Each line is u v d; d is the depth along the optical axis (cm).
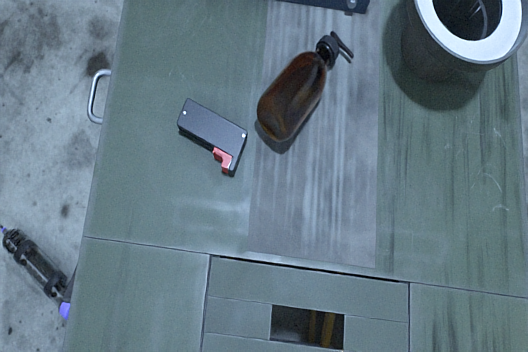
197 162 56.2
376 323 53.0
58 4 120.7
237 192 55.6
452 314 53.7
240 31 60.9
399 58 61.4
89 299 51.6
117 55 58.9
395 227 55.8
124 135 56.4
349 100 59.4
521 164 58.9
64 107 114.0
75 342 50.4
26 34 118.0
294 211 55.4
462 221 56.5
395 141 58.5
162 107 57.6
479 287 54.7
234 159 53.6
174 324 51.5
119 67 58.5
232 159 53.6
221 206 55.1
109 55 118.1
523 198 57.8
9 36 117.6
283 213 55.3
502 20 51.3
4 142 110.9
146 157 55.9
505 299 54.6
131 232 53.6
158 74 58.6
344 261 54.4
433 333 53.1
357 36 61.7
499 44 50.6
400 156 58.1
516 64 62.3
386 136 58.6
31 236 106.0
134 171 55.4
